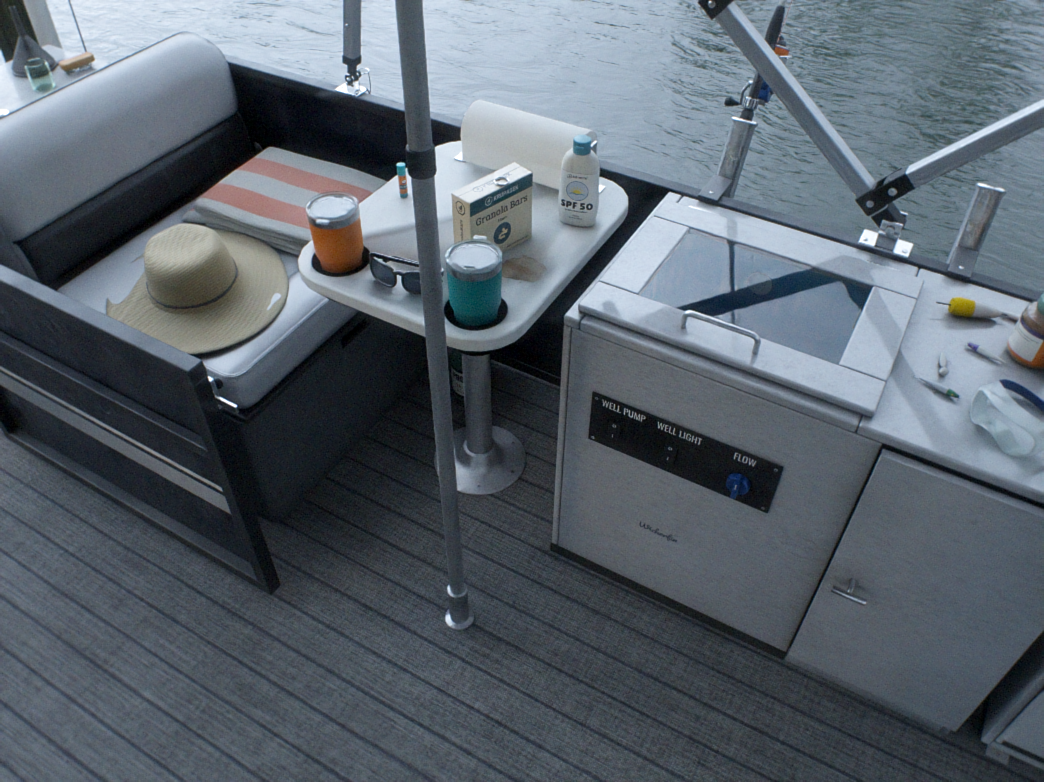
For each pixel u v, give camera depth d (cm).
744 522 148.1
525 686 163.2
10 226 169.3
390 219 158.7
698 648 169.1
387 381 208.5
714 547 156.5
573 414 153.4
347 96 194.4
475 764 152.4
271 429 173.5
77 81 180.5
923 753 153.9
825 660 157.6
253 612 173.9
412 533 188.4
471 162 169.8
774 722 158.2
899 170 145.3
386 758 152.9
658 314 137.2
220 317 169.1
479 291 132.1
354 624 172.2
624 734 156.5
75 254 183.2
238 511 153.6
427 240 107.1
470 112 165.2
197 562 182.3
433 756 153.3
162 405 148.0
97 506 192.6
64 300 141.0
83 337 147.6
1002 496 116.1
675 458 146.3
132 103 185.4
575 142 146.3
